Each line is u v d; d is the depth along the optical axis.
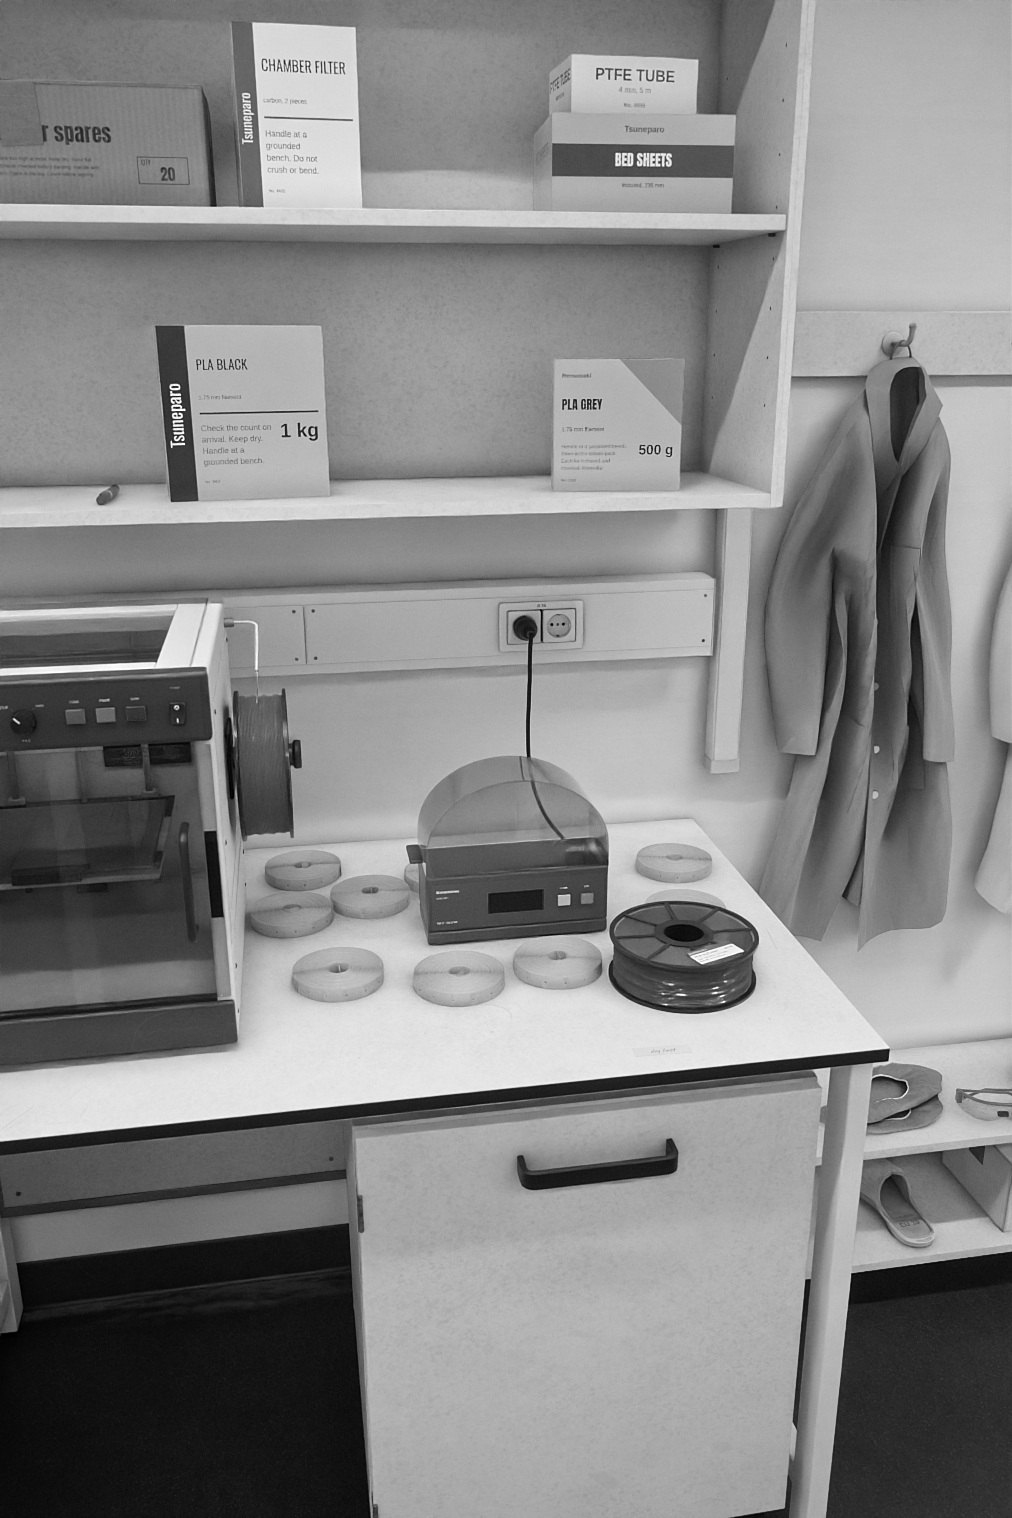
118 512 1.602
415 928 1.841
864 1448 2.041
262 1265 2.401
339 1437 2.064
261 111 1.534
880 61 1.908
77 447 1.858
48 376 1.820
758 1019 1.594
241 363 1.643
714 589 2.053
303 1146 2.250
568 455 1.758
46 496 1.739
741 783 2.257
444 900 1.761
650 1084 1.484
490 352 1.919
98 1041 1.486
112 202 1.539
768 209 1.695
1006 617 2.185
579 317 1.925
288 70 1.527
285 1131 2.233
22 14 1.674
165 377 1.621
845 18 1.880
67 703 1.353
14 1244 2.294
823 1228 1.685
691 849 2.071
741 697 2.161
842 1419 2.096
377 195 1.821
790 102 1.604
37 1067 1.494
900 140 1.950
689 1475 1.767
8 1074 1.480
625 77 1.605
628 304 1.932
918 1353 2.231
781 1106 1.590
